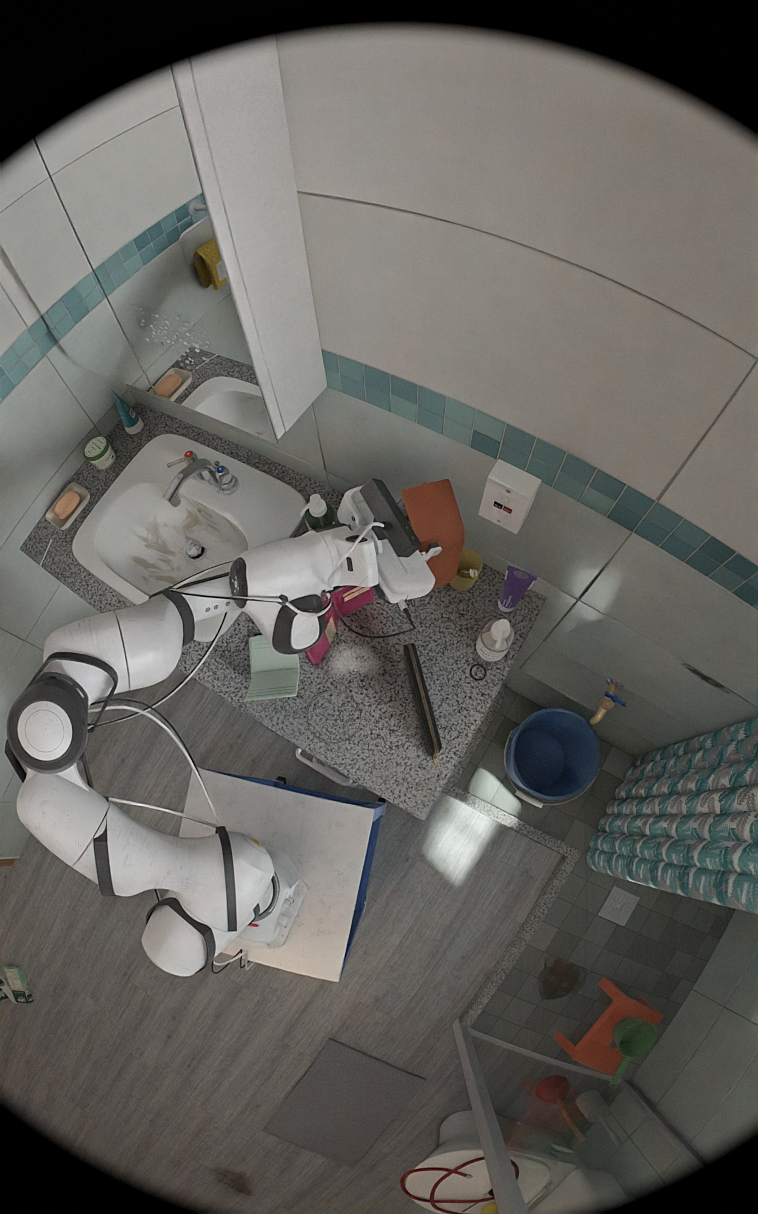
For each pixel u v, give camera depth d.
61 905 1.686
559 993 1.568
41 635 1.444
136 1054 1.498
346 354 0.770
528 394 0.660
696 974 1.555
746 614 0.782
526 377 0.634
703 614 0.861
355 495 0.838
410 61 0.277
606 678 1.351
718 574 0.747
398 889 1.744
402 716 1.075
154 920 0.631
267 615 0.752
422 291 0.581
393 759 1.051
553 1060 1.484
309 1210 1.251
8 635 1.300
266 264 0.546
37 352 0.926
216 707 1.935
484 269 0.506
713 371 0.460
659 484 0.667
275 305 0.616
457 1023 1.546
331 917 0.971
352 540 0.746
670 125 0.242
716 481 0.594
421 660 1.109
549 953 1.617
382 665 1.106
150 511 1.321
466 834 1.801
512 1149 1.102
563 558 0.979
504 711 1.878
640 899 1.664
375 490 0.773
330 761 1.050
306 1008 1.602
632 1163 1.002
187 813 1.030
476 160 0.372
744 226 0.292
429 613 1.138
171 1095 1.443
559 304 0.501
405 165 0.409
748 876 0.727
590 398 0.606
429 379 0.735
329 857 1.008
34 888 1.699
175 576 1.293
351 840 1.018
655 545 0.789
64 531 1.212
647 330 0.467
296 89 0.340
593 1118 1.304
